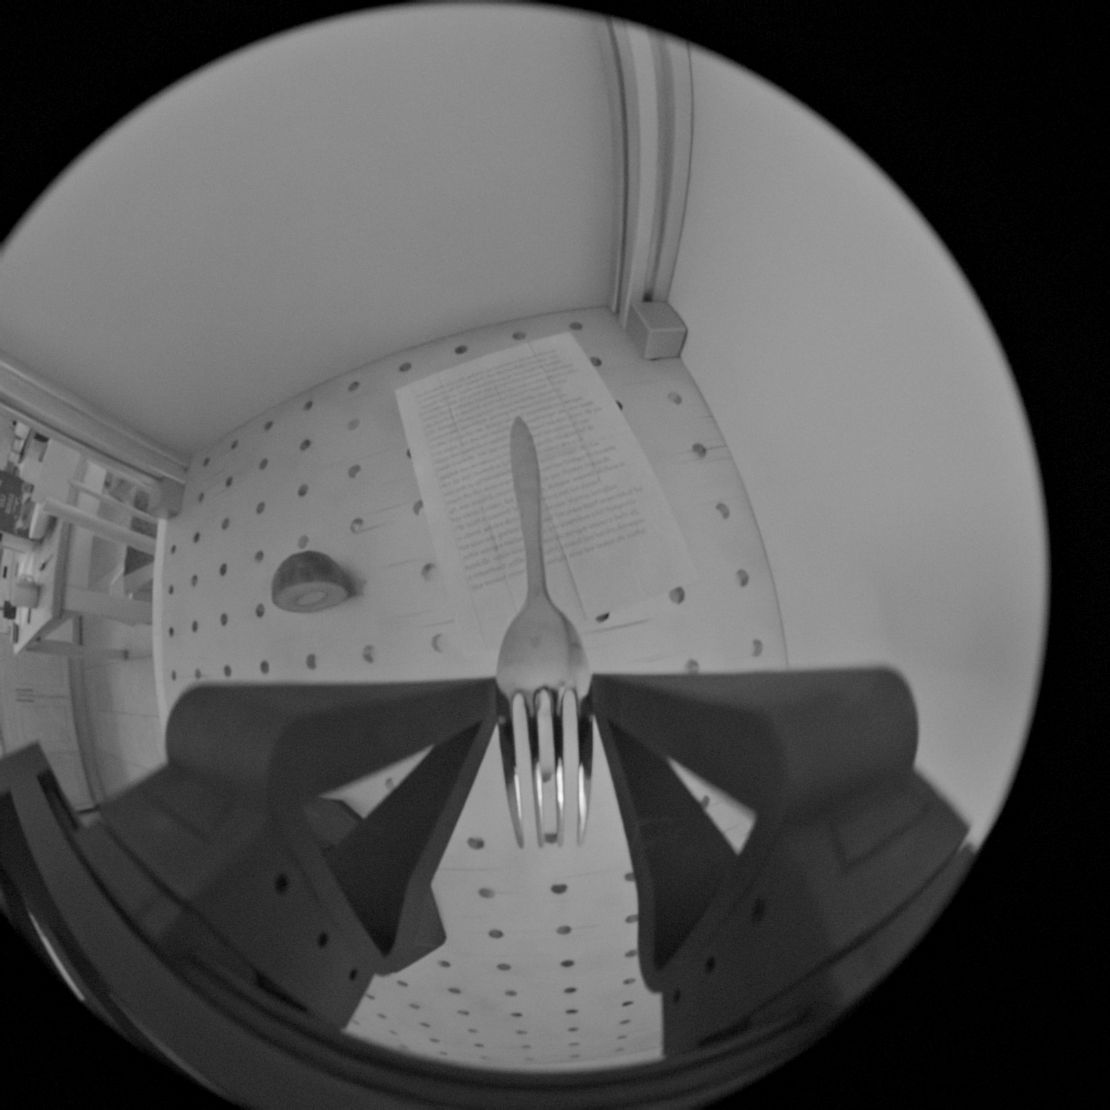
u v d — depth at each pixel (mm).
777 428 152
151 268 113
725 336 166
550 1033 140
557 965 170
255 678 271
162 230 89
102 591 1505
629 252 174
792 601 174
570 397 253
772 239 75
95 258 66
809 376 107
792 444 143
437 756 70
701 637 204
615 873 184
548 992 162
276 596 219
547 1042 135
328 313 234
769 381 143
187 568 317
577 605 226
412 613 249
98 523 394
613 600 221
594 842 193
